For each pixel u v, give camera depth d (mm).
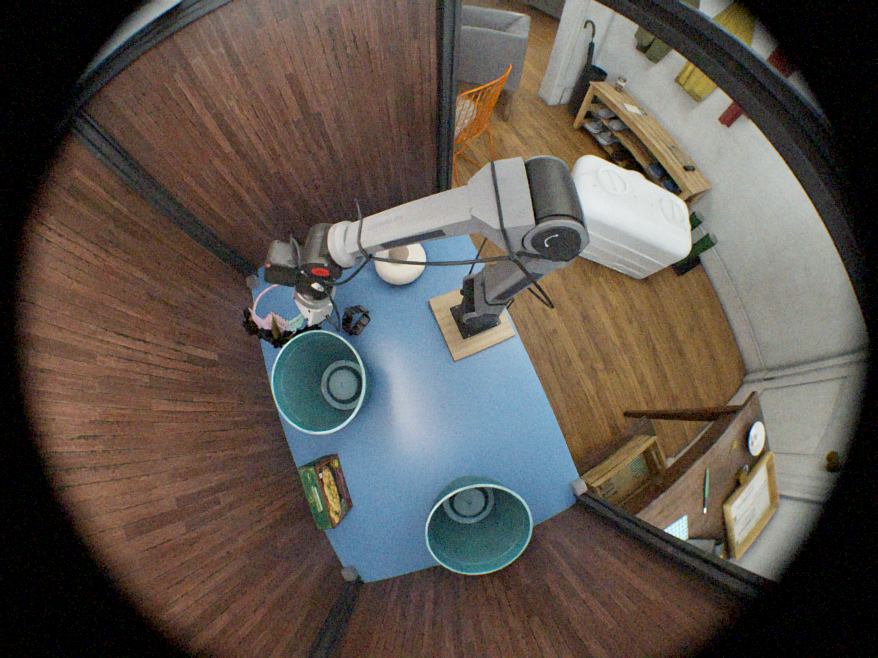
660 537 259
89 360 160
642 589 202
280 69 281
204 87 237
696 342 1395
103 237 206
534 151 1786
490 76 1530
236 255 587
